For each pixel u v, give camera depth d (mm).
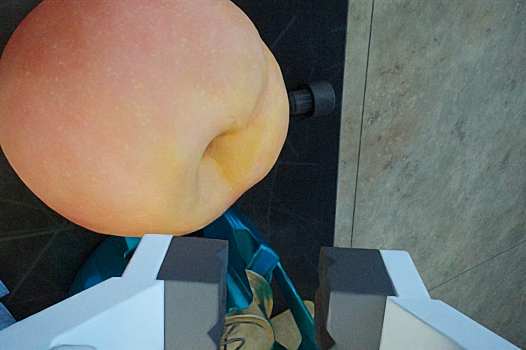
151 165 122
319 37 226
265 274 242
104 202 128
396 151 1912
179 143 122
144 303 76
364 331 81
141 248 88
